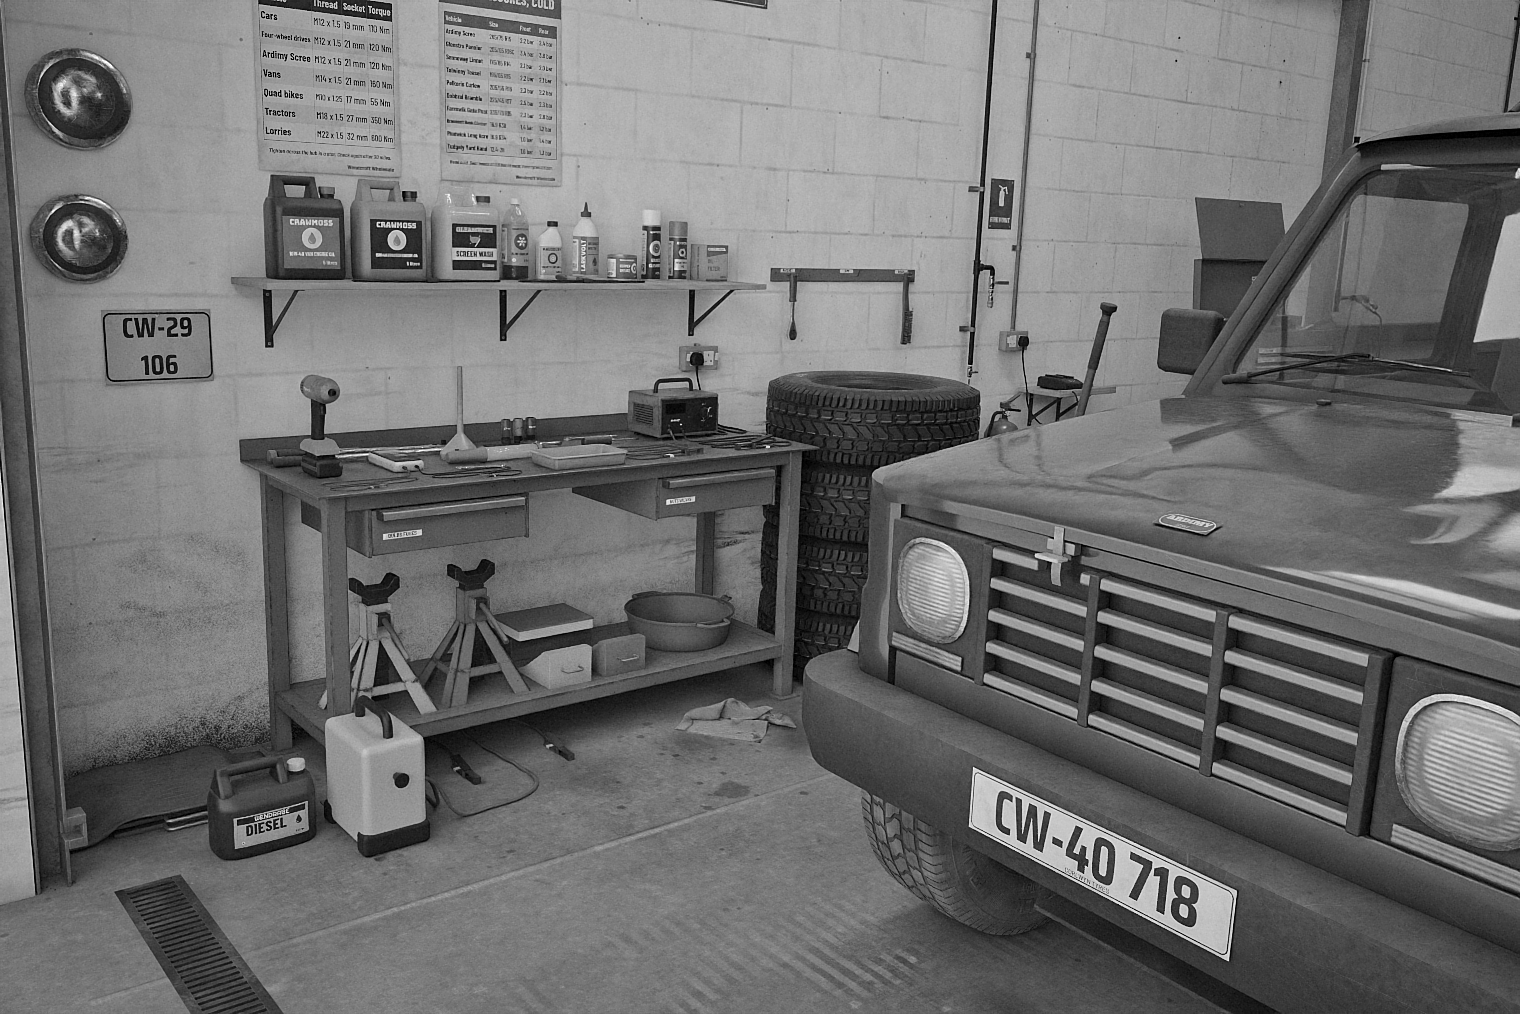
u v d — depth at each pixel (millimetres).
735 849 3426
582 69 4262
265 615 3930
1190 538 2049
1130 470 2351
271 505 3780
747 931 3029
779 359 5004
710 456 4131
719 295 4772
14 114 3295
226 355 3723
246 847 3276
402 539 3548
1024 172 5646
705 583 4844
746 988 2802
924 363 5503
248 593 3885
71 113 3335
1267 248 6394
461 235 3937
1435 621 1725
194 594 3787
